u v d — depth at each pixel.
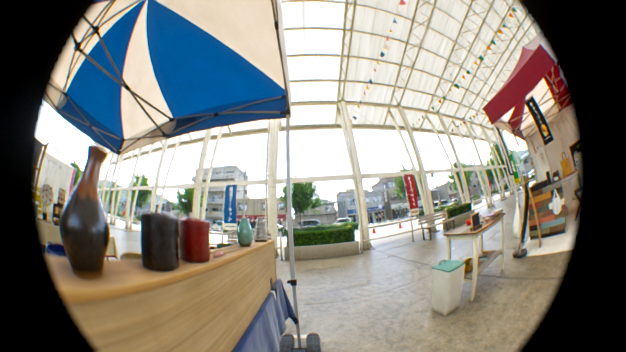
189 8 0.496
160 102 1.158
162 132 1.203
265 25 0.725
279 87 1.336
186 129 1.311
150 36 0.560
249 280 0.415
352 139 5.743
